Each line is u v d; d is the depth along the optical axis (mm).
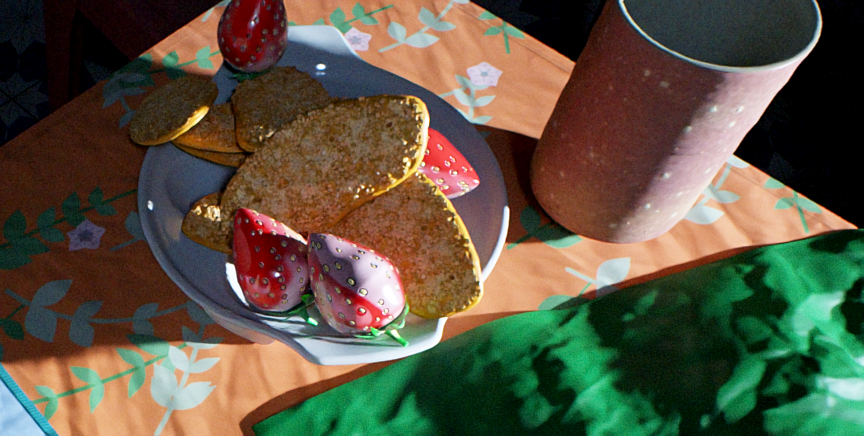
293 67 383
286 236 310
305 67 390
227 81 385
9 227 377
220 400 335
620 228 345
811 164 1356
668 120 297
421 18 434
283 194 325
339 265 295
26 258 369
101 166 392
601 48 303
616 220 342
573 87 324
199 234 343
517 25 1516
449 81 413
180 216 356
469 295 308
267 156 322
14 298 359
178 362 343
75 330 351
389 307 296
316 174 319
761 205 375
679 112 292
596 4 1538
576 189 340
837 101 1418
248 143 332
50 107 1179
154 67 421
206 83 362
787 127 1393
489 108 405
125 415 333
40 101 1451
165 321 353
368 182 313
